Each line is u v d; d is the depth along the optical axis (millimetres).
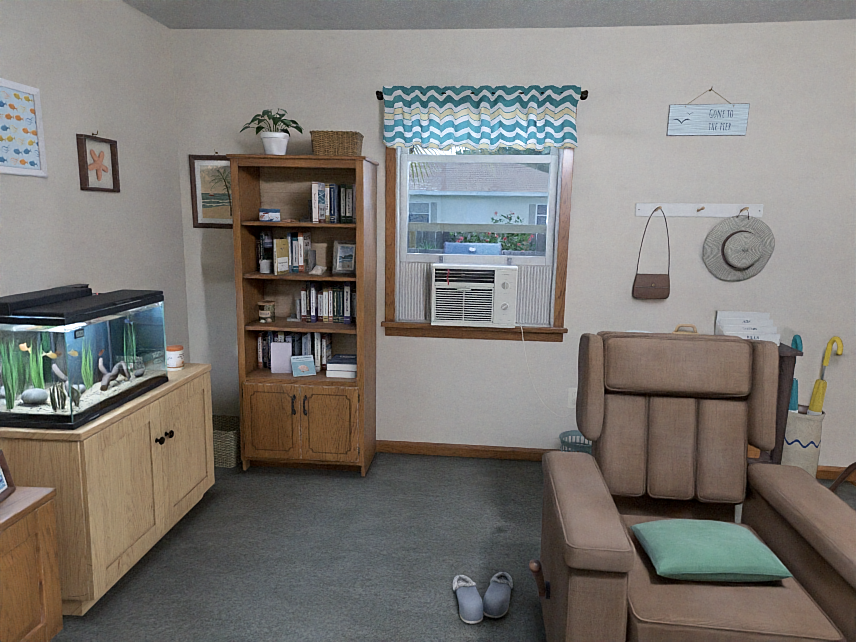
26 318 2036
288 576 2451
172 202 3483
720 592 1645
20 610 1857
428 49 3309
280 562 2546
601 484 1880
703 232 3338
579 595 1569
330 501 3080
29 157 2410
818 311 3355
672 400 2079
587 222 3385
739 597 1627
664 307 3426
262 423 3337
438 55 3309
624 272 3413
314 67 3380
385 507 3026
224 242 3598
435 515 2956
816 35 3130
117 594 2336
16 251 2367
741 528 1802
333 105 3405
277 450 3359
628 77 3240
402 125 3309
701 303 3404
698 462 2086
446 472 3446
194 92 3465
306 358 3427
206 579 2428
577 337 3500
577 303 3467
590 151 3320
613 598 1562
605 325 3473
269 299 3610
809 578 1719
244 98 3445
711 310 3405
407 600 2312
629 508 2189
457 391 3622
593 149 3317
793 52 3152
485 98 3232
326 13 3071
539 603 2311
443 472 3445
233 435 3435
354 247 3369
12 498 1902
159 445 2563
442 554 2622
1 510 1828
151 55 3242
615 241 3389
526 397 3589
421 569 2511
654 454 2091
